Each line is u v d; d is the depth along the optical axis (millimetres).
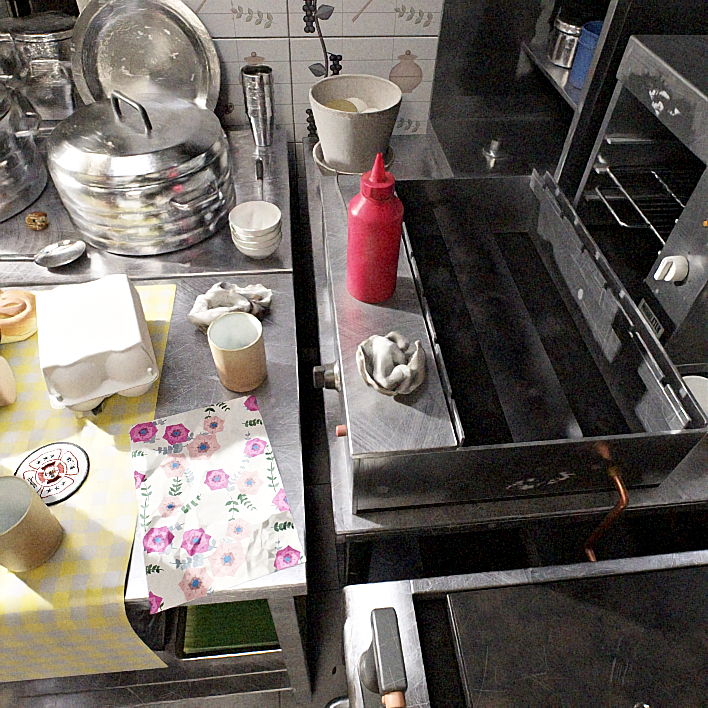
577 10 1310
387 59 1391
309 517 1693
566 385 919
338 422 872
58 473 761
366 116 1178
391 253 762
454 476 717
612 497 797
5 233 1127
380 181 700
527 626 677
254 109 1307
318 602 1527
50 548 674
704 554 743
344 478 807
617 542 1456
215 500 743
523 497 786
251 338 879
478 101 1453
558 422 759
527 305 1048
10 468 767
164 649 1234
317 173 1368
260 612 1301
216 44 1324
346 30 1331
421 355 714
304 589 689
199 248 1109
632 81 894
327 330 1007
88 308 833
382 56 1384
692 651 662
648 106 858
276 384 882
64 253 1083
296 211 1696
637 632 675
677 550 1459
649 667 649
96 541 701
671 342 864
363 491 722
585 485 777
